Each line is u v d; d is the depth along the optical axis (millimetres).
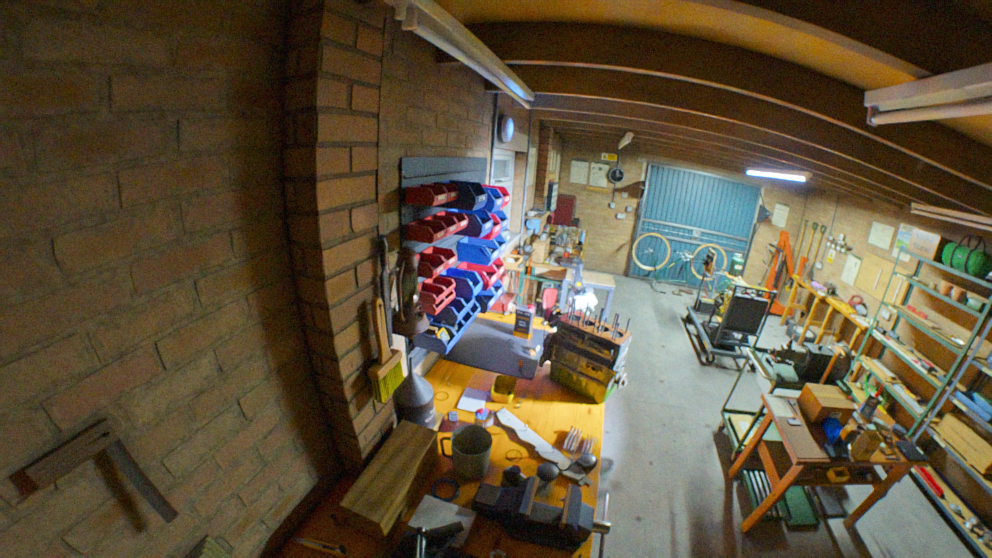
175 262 420
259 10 424
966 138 510
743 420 2173
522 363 1728
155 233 373
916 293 1908
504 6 866
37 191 178
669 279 5640
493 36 1034
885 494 1008
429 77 1114
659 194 5198
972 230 1253
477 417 1235
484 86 1649
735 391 2795
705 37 812
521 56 1038
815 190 4051
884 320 2359
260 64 482
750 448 1719
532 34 997
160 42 278
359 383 883
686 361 3324
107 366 297
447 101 1295
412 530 832
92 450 245
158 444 379
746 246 4969
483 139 1801
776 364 1918
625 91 1466
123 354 328
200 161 429
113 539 250
